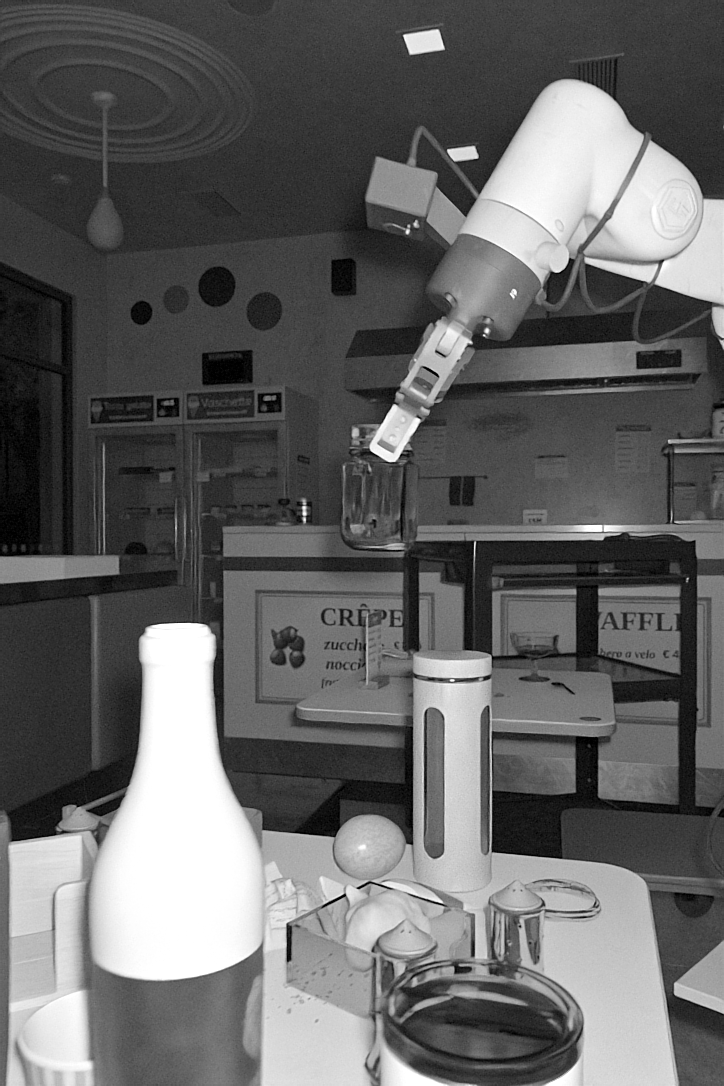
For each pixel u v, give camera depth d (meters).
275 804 2.062
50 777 1.766
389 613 3.393
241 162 4.805
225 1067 0.384
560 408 5.524
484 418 5.654
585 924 0.724
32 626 1.709
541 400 5.555
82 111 4.224
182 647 0.395
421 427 5.765
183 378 6.231
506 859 0.869
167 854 0.379
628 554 2.332
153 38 3.606
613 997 0.609
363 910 0.624
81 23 3.500
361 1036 0.562
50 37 3.598
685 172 0.634
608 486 5.450
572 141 0.601
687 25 3.522
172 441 5.834
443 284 0.621
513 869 0.843
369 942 0.610
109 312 6.386
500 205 0.611
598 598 3.173
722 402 3.170
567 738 3.219
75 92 4.044
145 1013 0.373
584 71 3.867
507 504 5.620
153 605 2.177
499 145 4.600
